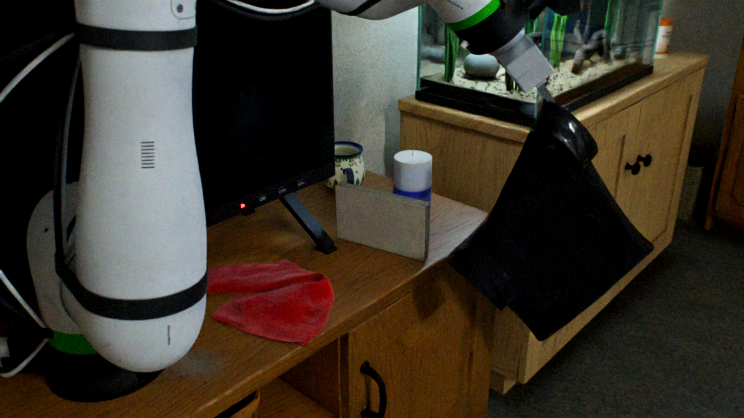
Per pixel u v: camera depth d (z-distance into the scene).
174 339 0.674
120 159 0.607
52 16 0.840
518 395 1.667
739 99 2.244
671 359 1.796
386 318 1.095
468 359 1.374
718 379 1.723
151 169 0.615
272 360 0.921
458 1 0.891
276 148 1.179
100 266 0.632
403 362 1.173
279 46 1.124
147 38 0.576
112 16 0.566
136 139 0.604
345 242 1.228
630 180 1.778
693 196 2.507
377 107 1.648
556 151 1.082
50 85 0.861
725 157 2.329
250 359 0.923
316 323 0.982
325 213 1.337
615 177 1.711
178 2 0.586
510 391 1.680
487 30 0.917
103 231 0.622
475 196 1.524
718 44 2.614
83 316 0.669
